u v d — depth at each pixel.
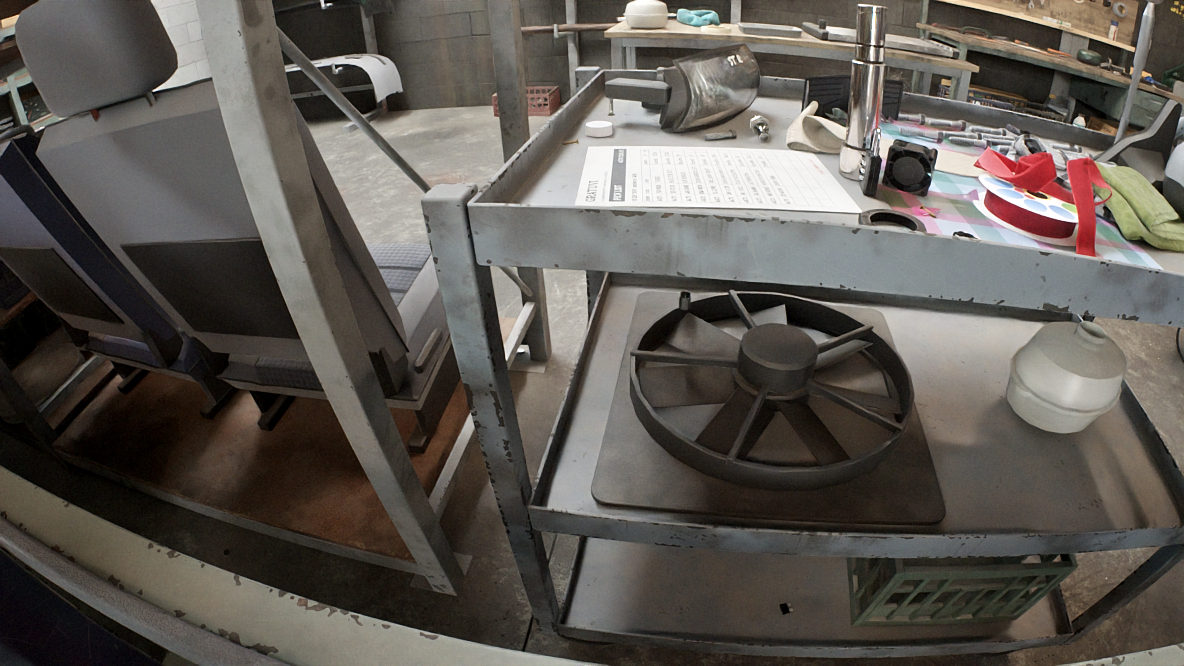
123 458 1.127
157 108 0.545
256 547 1.081
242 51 0.392
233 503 1.041
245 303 0.847
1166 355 1.478
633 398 0.698
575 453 0.657
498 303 1.842
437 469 1.133
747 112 0.637
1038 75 3.113
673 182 0.441
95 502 1.138
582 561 0.896
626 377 0.752
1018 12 2.829
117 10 0.416
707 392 0.712
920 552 0.518
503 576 1.052
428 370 1.096
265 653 0.215
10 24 1.867
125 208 0.677
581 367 0.772
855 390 0.724
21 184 0.663
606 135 0.554
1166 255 0.357
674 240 0.342
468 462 1.299
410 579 1.041
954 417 0.669
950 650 0.692
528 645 0.929
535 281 1.419
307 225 0.529
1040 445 0.613
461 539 1.124
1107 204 0.390
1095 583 0.881
